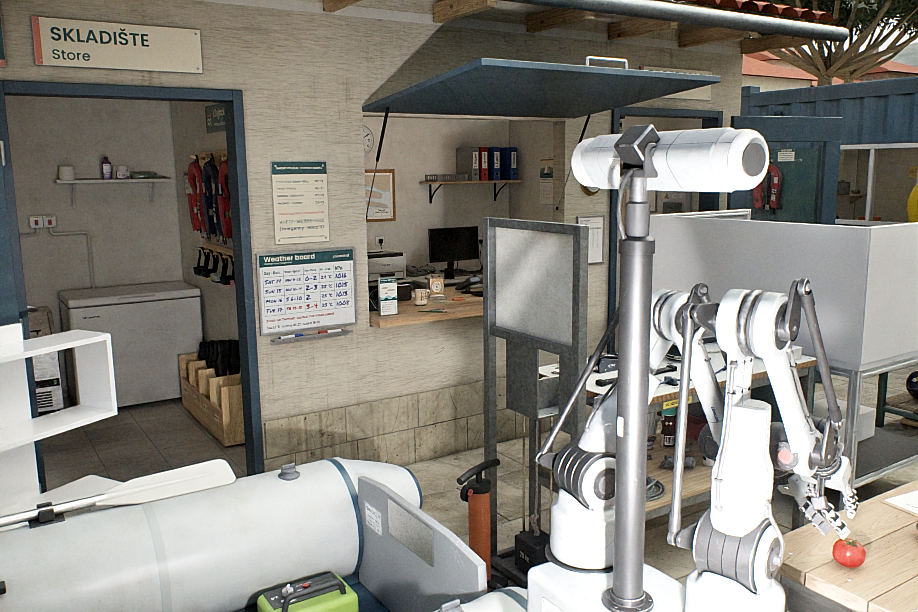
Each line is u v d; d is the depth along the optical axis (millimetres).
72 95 3473
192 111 5742
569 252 2838
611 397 1540
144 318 5743
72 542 2184
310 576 2503
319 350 4278
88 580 2142
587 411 5393
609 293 5363
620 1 4246
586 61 3567
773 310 1139
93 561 2167
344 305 4315
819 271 3774
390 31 4245
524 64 3330
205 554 2304
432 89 3665
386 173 7345
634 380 1293
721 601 1200
